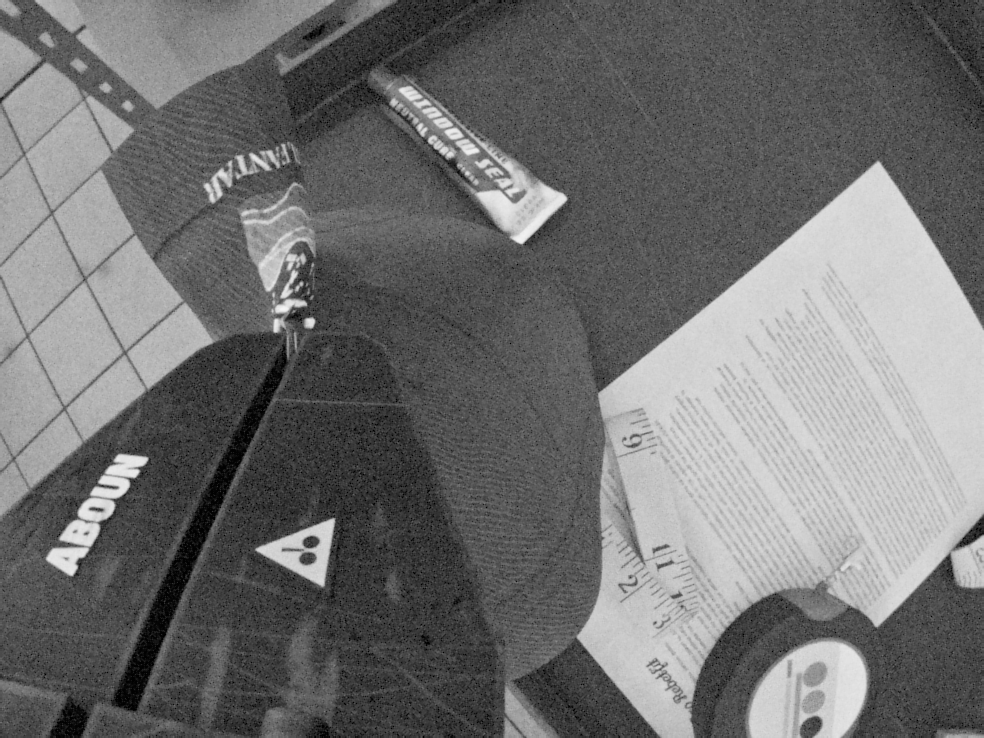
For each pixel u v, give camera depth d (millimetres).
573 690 295
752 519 298
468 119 305
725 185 303
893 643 295
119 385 1158
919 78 306
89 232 1169
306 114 304
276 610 59
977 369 300
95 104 1179
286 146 115
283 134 115
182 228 111
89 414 1156
